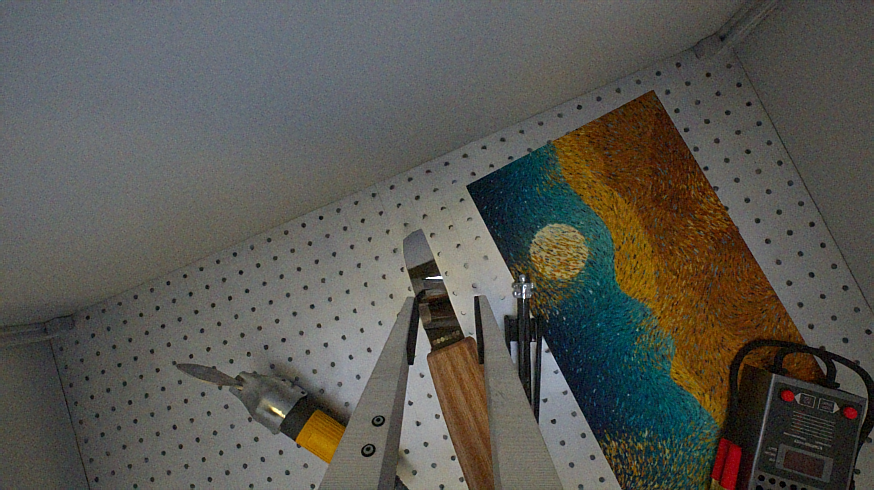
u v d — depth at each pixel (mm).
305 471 466
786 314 419
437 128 392
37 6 141
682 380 425
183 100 216
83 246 339
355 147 360
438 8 224
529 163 463
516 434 98
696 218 437
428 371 460
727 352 423
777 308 420
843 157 377
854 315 415
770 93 426
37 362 495
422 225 474
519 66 332
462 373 151
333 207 489
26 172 222
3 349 467
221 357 489
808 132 401
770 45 403
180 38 177
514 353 450
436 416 460
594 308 441
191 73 199
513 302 455
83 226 306
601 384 434
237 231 456
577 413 438
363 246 480
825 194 410
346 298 478
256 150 297
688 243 436
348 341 473
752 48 425
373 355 468
